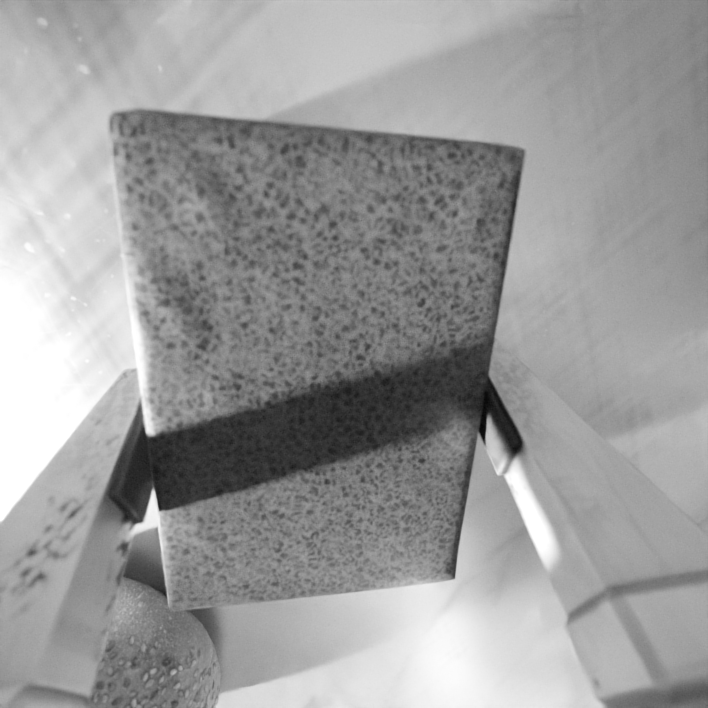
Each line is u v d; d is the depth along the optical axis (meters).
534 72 0.092
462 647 0.148
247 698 0.141
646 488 0.065
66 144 0.084
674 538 0.058
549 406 0.078
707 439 0.133
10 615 0.053
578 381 0.119
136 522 0.074
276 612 0.131
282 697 0.143
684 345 0.120
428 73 0.089
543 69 0.092
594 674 0.056
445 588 0.137
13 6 0.076
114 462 0.070
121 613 0.103
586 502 0.063
